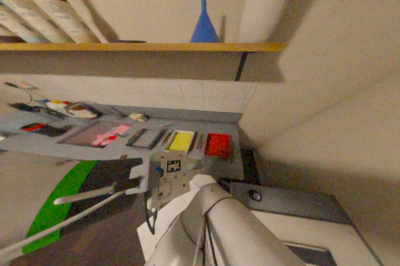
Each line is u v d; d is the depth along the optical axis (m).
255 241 0.112
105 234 0.809
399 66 0.334
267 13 0.198
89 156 0.550
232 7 0.258
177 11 0.276
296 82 0.429
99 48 0.275
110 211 0.093
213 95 0.551
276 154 0.936
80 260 0.710
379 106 0.380
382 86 0.380
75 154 0.560
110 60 0.433
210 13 0.272
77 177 0.086
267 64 0.375
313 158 0.594
